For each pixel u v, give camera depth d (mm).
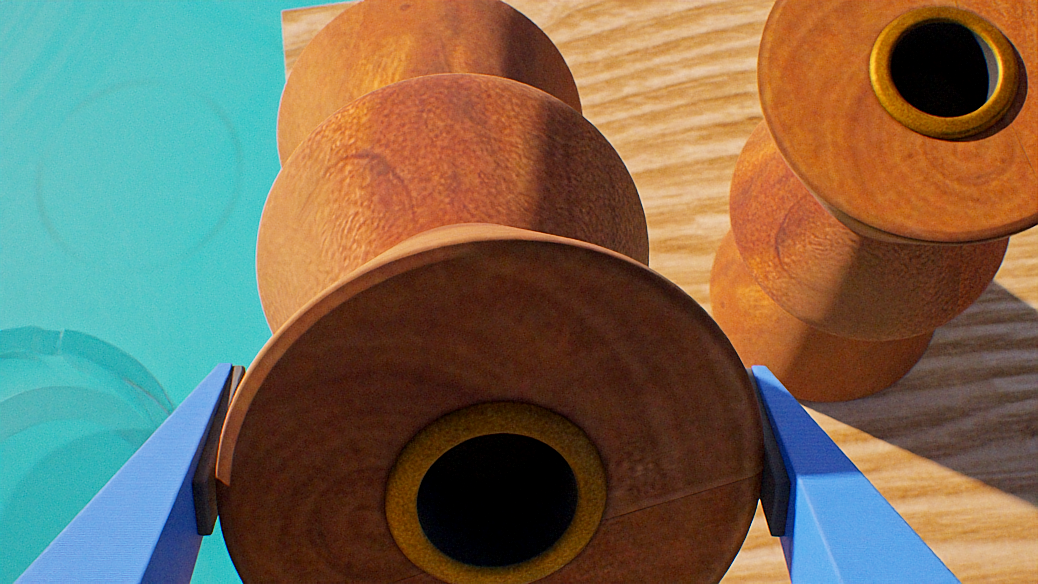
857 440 416
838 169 279
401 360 175
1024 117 281
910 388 420
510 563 191
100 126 462
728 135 448
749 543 408
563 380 179
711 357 181
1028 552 404
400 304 171
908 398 419
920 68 306
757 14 460
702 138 448
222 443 178
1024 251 431
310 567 188
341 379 175
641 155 447
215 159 457
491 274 171
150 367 436
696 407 184
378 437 180
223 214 451
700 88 453
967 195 276
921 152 279
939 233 274
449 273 170
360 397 177
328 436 179
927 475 412
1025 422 415
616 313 176
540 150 230
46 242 451
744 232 351
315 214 229
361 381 176
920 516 408
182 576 175
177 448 183
